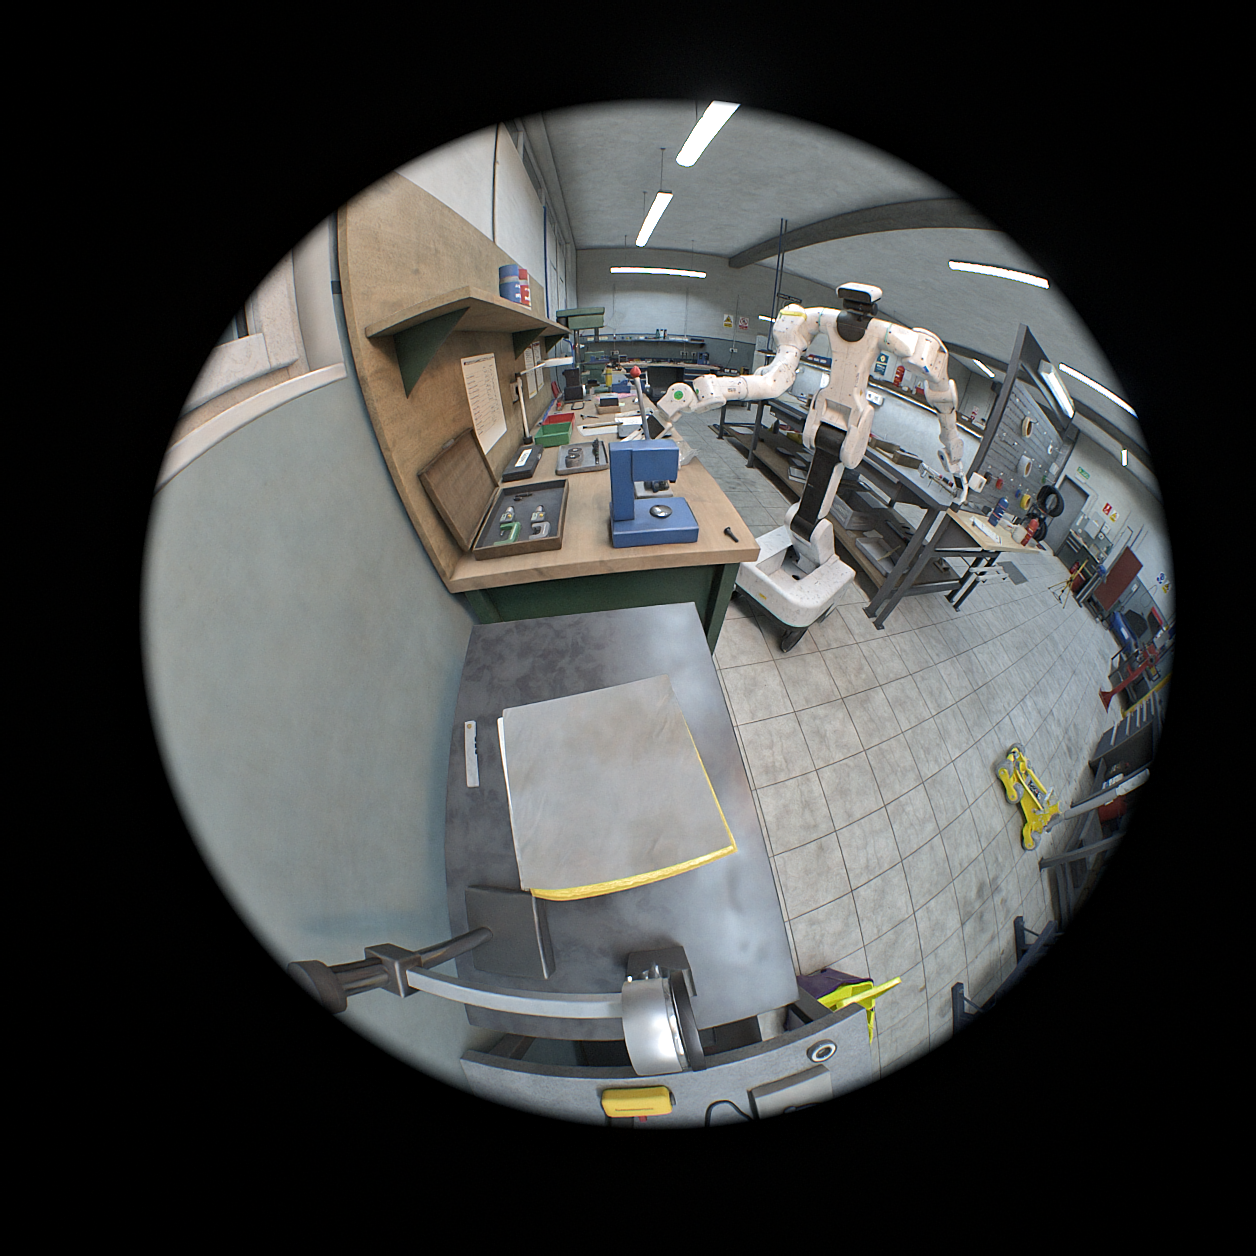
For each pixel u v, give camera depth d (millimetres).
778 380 752
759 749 1208
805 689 1399
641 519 630
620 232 2208
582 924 217
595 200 1253
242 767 80
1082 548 2542
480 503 658
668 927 220
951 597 1859
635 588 764
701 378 726
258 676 129
